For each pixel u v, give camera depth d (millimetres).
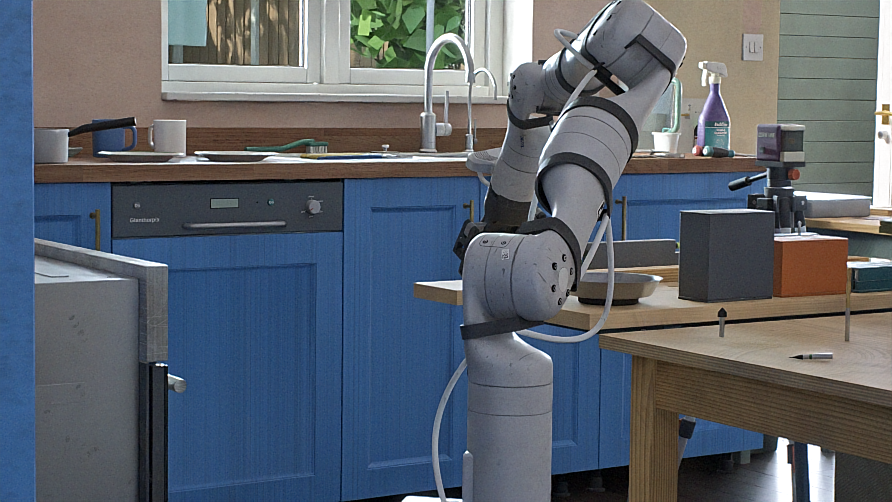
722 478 5182
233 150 4886
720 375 2183
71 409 2187
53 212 3994
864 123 10569
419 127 5226
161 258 4143
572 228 1948
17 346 868
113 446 2220
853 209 5176
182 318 4193
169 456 4203
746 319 2586
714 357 2140
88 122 4677
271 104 4960
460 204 4579
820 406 2044
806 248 2611
